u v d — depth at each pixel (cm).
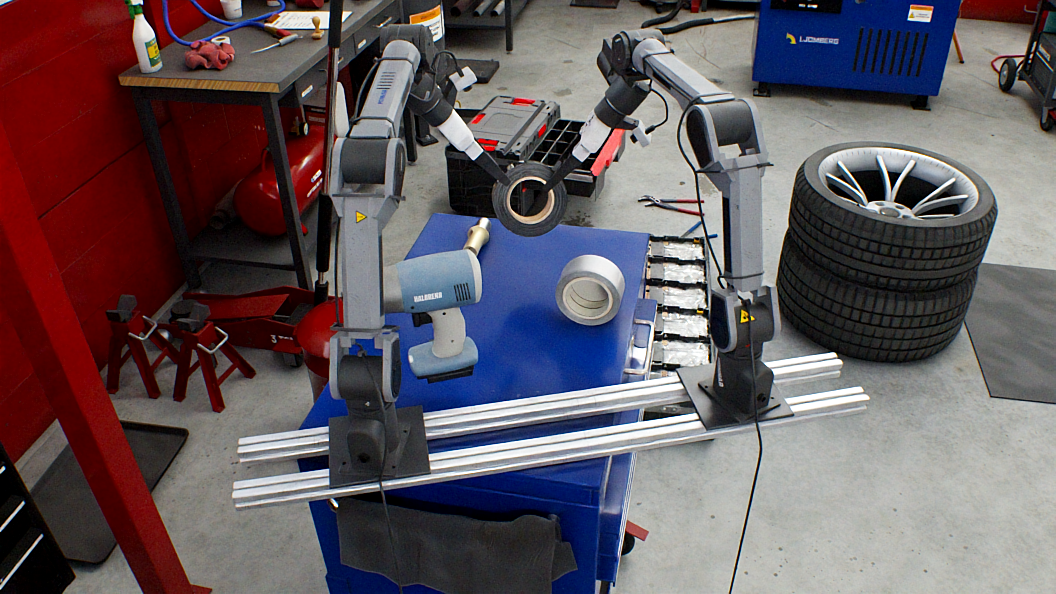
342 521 122.0
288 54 281.8
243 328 286.4
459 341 124.4
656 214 367.9
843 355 285.9
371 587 142.4
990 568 212.0
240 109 350.2
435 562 122.7
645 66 126.2
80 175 264.7
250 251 313.5
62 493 239.0
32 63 238.3
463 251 119.0
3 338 239.8
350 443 110.2
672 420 121.3
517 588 121.8
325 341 233.2
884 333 272.5
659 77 122.7
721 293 115.1
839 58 455.1
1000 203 372.8
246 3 336.7
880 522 226.2
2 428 242.6
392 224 364.8
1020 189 383.9
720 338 117.1
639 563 217.7
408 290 115.0
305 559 220.3
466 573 123.3
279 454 119.5
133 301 268.3
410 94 123.6
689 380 127.6
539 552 117.0
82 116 262.0
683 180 394.0
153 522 189.0
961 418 258.7
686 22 582.4
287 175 283.4
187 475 245.4
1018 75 480.7
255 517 232.2
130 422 260.3
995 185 387.3
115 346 271.8
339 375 107.9
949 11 427.5
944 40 436.6
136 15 262.7
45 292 148.6
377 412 110.7
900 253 255.7
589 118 144.4
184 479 244.1
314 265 338.9
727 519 228.9
